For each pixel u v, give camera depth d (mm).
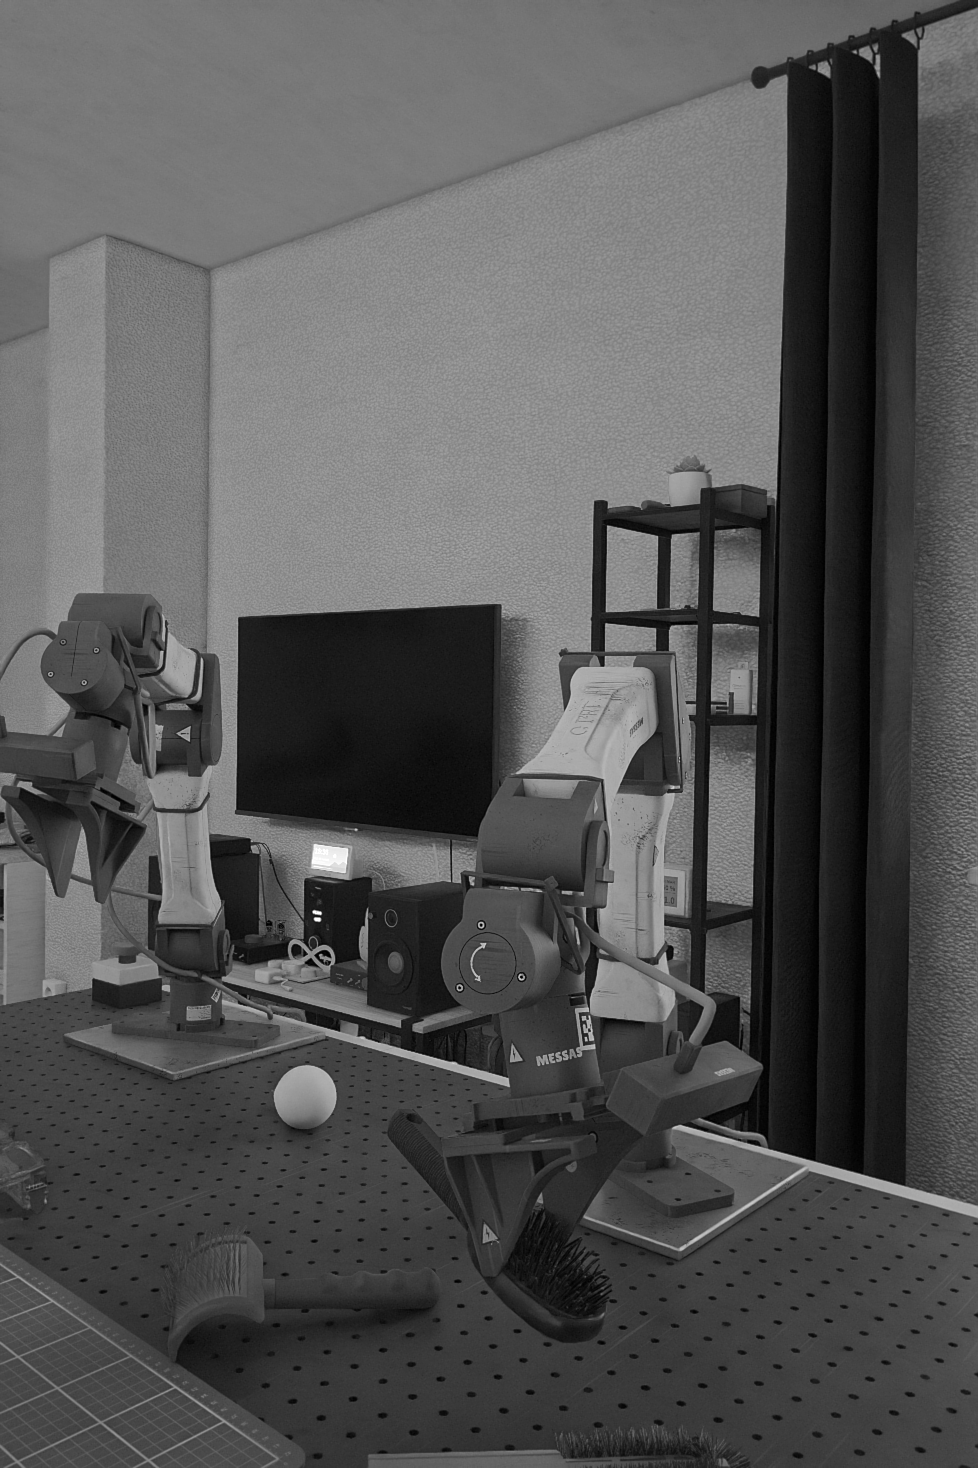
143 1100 1265
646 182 2662
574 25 2309
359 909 3077
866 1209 1017
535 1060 737
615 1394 739
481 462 2979
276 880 3500
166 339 3556
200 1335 799
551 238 2833
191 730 1340
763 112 2478
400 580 3163
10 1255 902
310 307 3379
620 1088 660
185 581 3633
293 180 3023
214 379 3663
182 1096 1275
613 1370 766
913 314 2039
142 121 2725
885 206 1971
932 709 2267
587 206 2765
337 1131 1180
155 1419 701
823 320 2122
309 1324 816
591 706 894
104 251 3399
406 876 3161
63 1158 1100
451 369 3040
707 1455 625
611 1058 1026
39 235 3414
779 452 2188
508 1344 795
